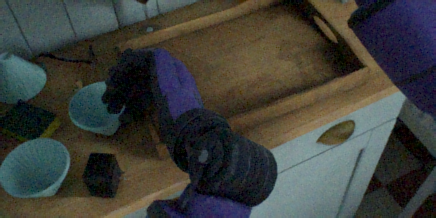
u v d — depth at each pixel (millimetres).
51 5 981
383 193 1759
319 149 1048
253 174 518
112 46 1068
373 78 967
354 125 1038
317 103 930
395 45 663
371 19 668
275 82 960
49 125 888
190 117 583
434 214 1694
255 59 1006
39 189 811
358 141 1119
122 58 742
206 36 1062
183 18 1122
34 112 905
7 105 964
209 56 1019
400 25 647
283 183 1089
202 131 573
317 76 965
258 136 883
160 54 686
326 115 909
